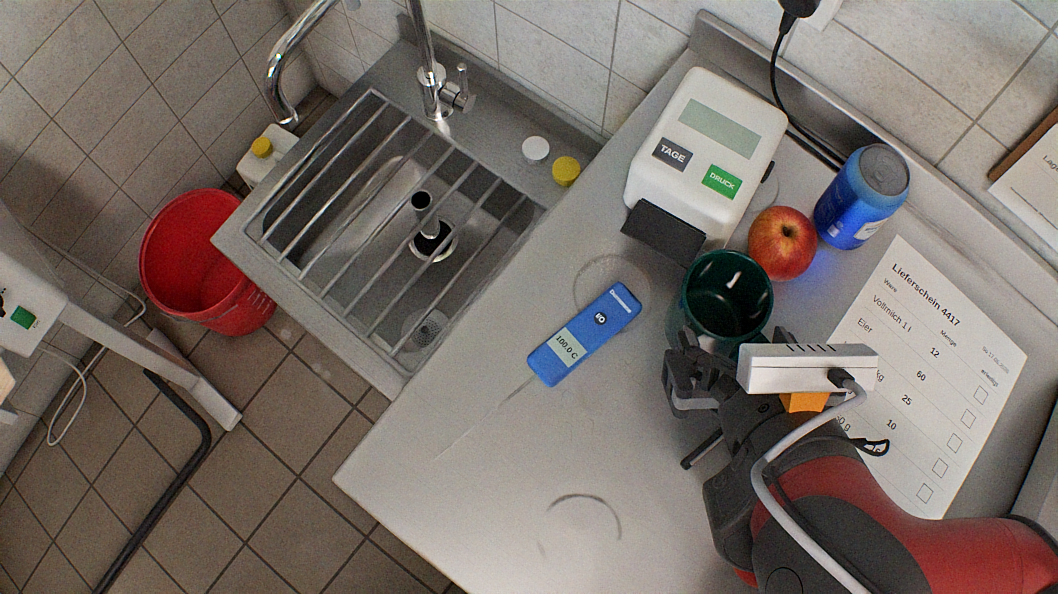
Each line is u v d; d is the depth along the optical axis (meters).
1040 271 0.638
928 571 0.310
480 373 0.668
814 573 0.326
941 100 0.600
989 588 0.307
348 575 1.439
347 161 1.267
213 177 1.693
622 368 0.669
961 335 0.672
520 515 0.626
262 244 1.124
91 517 1.462
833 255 0.704
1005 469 0.625
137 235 1.555
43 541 1.434
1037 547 0.322
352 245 1.334
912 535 0.329
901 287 0.690
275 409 1.557
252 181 1.473
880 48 0.608
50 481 1.487
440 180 1.375
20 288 0.757
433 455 0.643
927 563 0.313
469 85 1.216
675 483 0.633
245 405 1.560
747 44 0.718
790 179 0.731
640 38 0.854
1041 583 0.306
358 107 1.205
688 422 0.651
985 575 0.310
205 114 1.529
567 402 0.659
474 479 0.636
